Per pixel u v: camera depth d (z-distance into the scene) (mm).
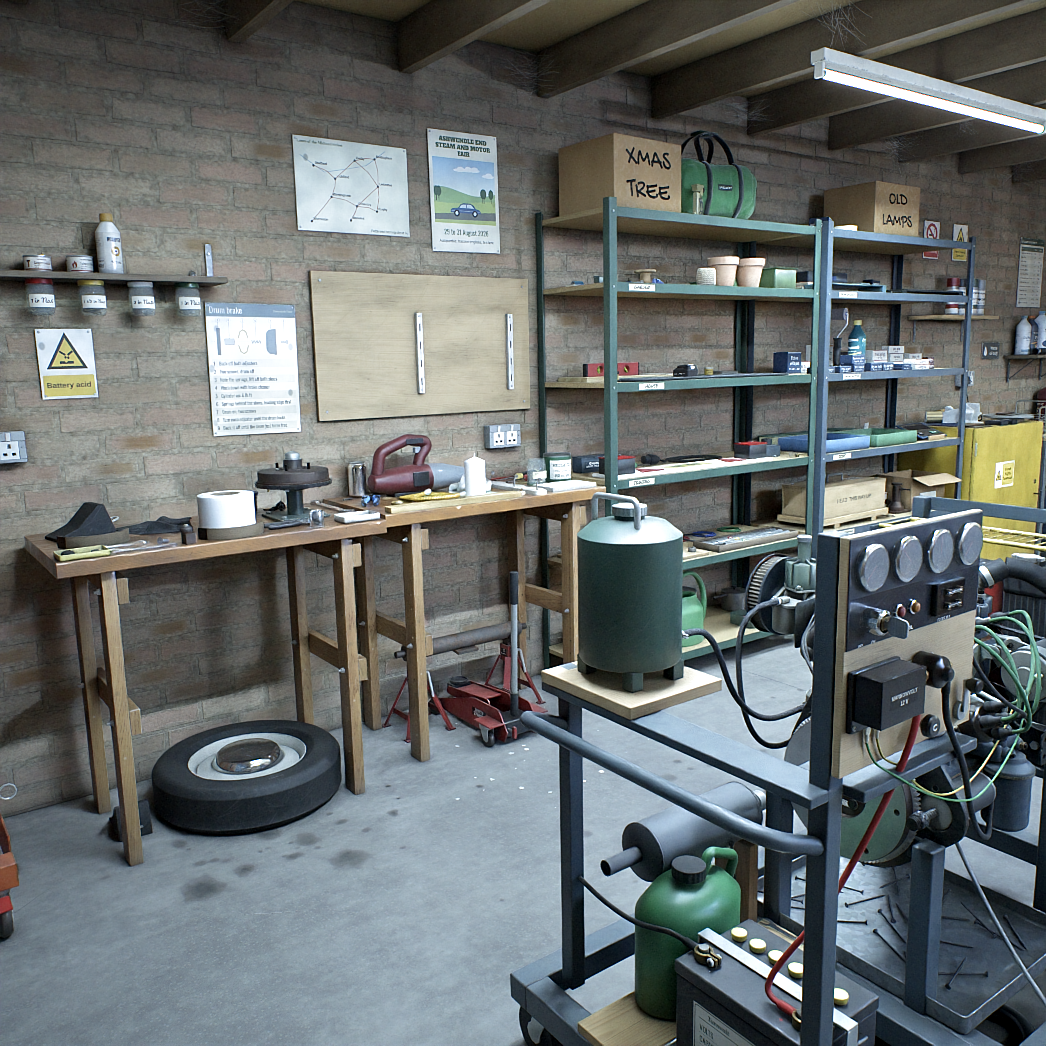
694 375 3729
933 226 5187
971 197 5389
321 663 3315
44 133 2604
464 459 3562
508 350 3577
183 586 2992
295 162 3026
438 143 3321
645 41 3067
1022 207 5735
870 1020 1341
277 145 2991
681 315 4141
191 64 2809
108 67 2678
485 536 3665
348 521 2719
